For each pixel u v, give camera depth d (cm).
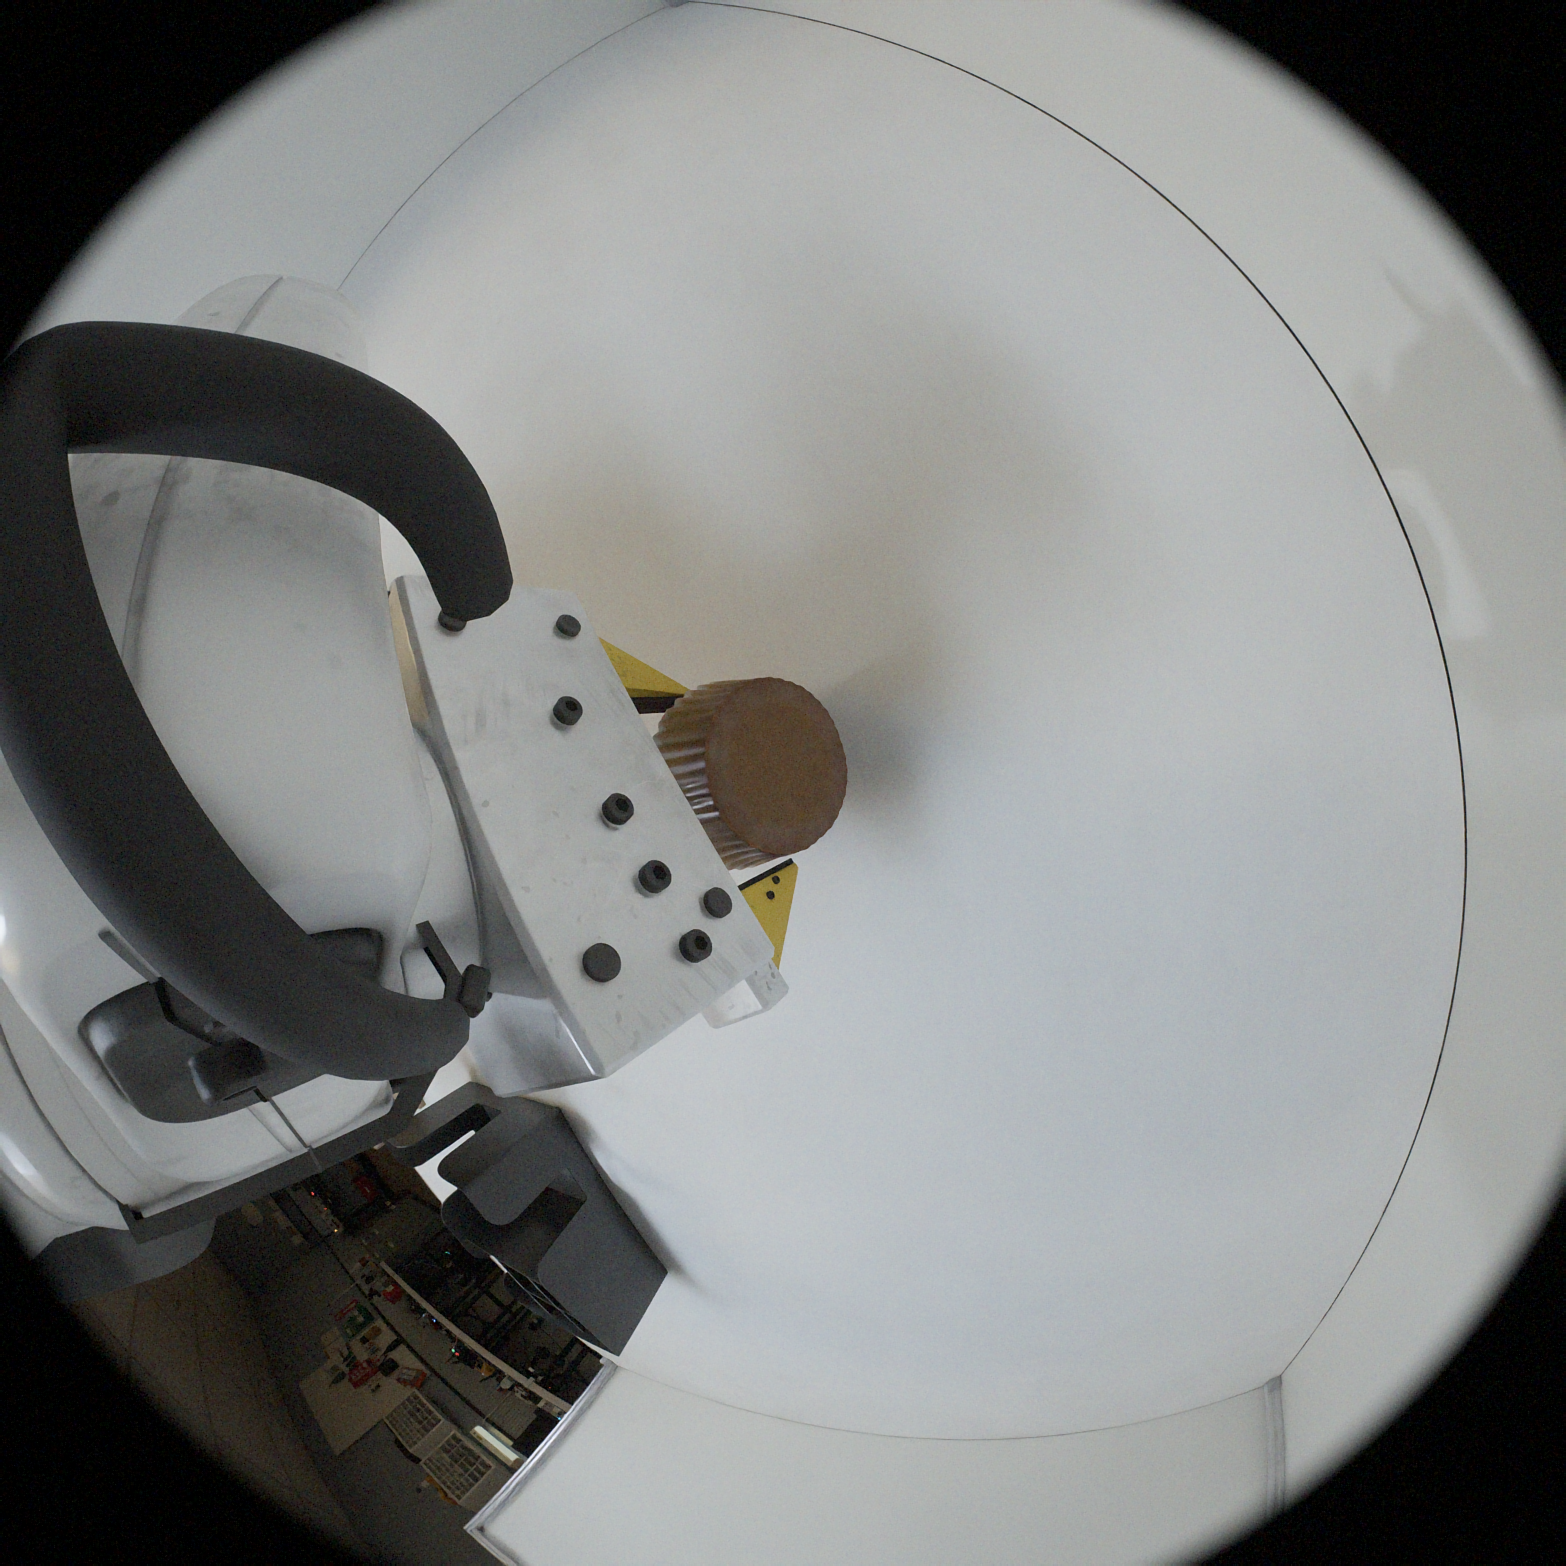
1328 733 11.9
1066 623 15.4
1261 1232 14.3
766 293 16.0
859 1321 27.0
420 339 24.1
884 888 19.6
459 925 6.9
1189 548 13.0
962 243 12.6
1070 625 15.3
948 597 16.7
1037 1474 18.4
